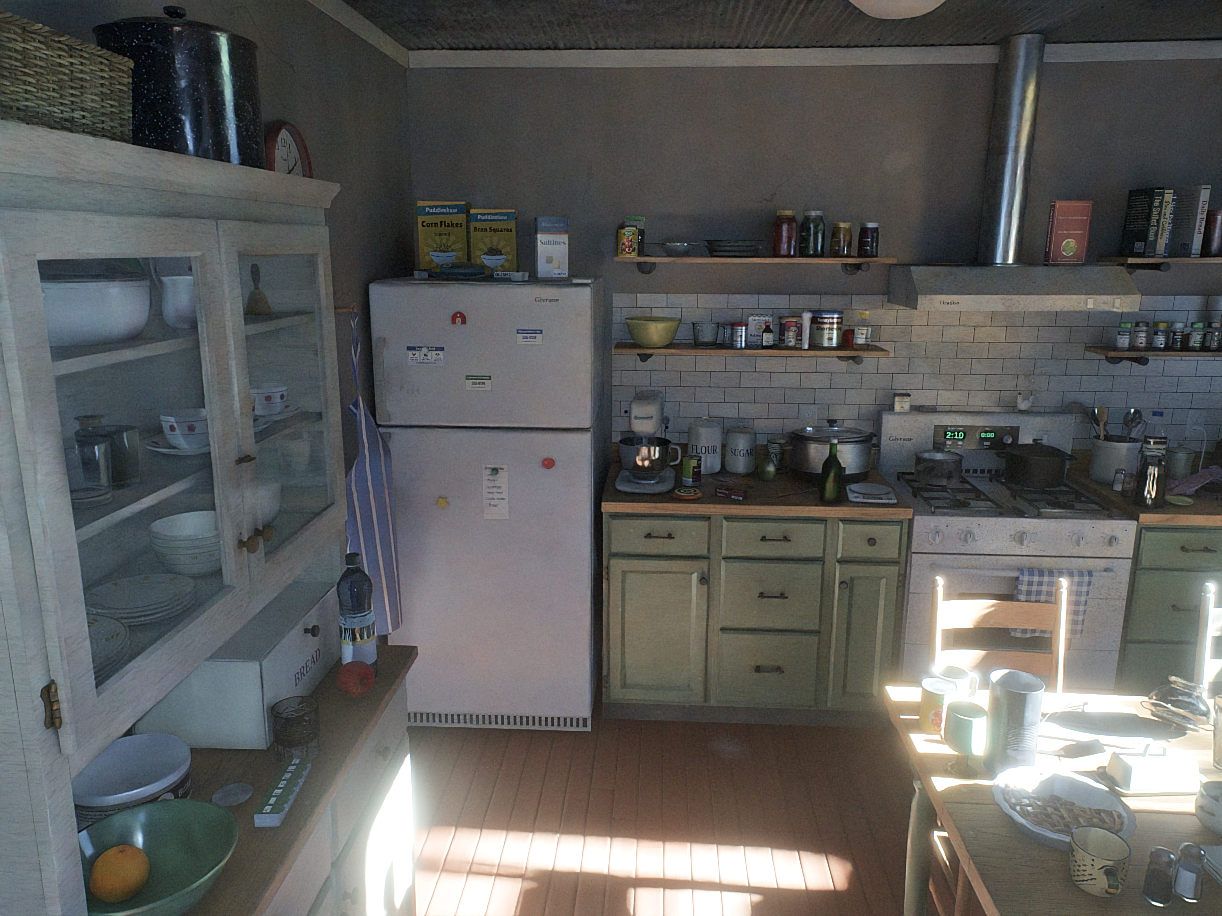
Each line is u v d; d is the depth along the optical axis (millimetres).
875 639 3399
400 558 3309
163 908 1261
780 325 3653
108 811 1495
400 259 3577
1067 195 3591
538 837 2893
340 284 2923
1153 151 3539
